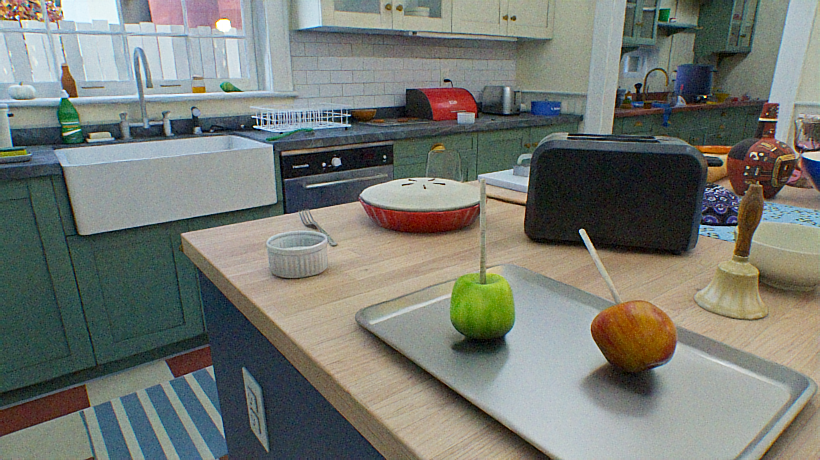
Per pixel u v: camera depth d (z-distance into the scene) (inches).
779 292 26.44
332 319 23.82
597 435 16.01
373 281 28.14
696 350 20.73
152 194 73.69
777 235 29.57
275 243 30.09
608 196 31.73
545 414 17.04
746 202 23.07
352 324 23.35
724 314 23.83
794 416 15.90
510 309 21.04
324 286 27.49
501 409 17.32
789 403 17.36
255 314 25.75
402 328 22.87
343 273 29.26
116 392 76.70
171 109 95.40
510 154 123.14
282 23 103.42
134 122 89.87
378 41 118.66
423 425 16.63
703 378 18.95
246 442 33.51
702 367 19.66
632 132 154.36
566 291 25.75
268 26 101.84
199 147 94.73
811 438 15.83
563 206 32.73
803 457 15.05
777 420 16.20
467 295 21.11
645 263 30.60
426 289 25.40
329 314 24.32
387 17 104.31
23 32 83.14
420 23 109.65
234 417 34.83
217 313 32.39
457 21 115.66
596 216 32.27
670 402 17.58
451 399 17.97
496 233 36.37
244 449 34.45
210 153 77.29
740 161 45.45
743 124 207.04
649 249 33.00
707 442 15.64
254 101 104.77
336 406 19.70
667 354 17.95
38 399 74.87
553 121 127.46
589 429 16.29
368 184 98.80
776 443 15.64
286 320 23.72
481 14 119.89
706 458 14.98
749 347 21.16
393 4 104.38
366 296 26.26
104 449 64.59
